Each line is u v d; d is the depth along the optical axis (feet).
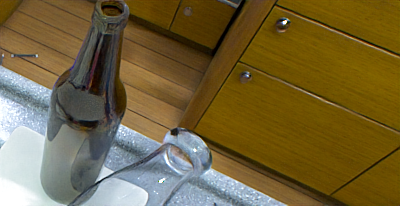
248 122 4.912
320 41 3.826
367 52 3.703
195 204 1.859
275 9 3.806
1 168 1.867
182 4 5.786
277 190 5.448
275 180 5.514
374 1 3.387
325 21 3.678
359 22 3.554
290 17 3.795
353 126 4.303
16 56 6.129
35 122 1.993
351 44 3.717
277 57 4.140
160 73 6.163
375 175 4.617
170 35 6.440
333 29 3.705
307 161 4.923
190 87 6.085
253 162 5.555
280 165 5.170
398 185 4.571
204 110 5.098
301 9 3.699
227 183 1.828
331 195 5.138
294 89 4.311
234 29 4.280
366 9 3.457
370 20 3.503
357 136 4.366
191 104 5.265
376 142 4.313
